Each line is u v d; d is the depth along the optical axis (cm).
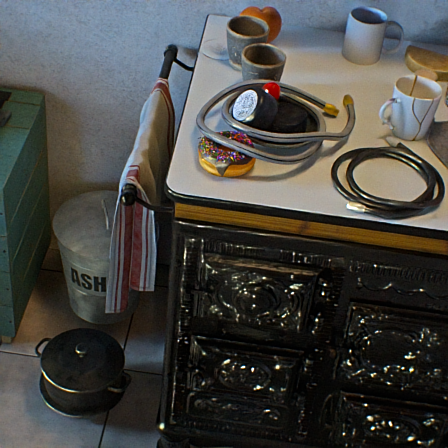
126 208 182.6
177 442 208.4
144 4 211.2
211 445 208.1
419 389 186.0
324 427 199.9
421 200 164.5
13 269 220.5
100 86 226.6
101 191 241.9
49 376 210.2
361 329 176.9
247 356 185.0
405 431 194.4
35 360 233.4
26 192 222.6
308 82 192.6
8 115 217.2
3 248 212.8
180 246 171.0
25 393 225.7
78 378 209.7
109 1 211.7
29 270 237.2
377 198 163.5
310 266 170.3
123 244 187.4
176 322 184.2
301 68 196.4
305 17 208.9
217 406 199.0
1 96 224.6
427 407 190.8
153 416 223.9
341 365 184.1
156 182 198.1
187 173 167.2
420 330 175.9
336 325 179.7
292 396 193.2
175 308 181.6
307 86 191.5
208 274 171.7
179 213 166.6
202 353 186.2
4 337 235.4
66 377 209.8
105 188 247.2
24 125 217.2
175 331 185.9
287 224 165.5
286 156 166.1
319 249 167.0
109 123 233.4
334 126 181.8
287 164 166.3
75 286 236.7
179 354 189.5
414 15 205.7
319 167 171.8
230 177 167.4
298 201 164.0
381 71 198.2
